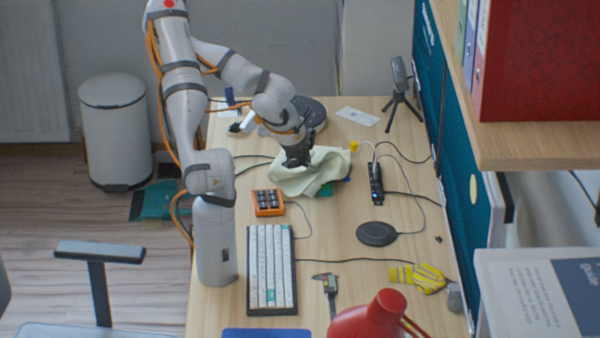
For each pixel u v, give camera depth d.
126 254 2.578
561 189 1.834
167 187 4.001
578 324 1.202
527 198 2.103
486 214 1.725
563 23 1.397
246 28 3.950
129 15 3.910
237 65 2.392
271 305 2.274
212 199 2.247
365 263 2.436
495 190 1.714
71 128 4.084
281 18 3.930
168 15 2.370
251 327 2.248
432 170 2.771
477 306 1.814
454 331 2.235
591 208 1.647
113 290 3.504
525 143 1.432
